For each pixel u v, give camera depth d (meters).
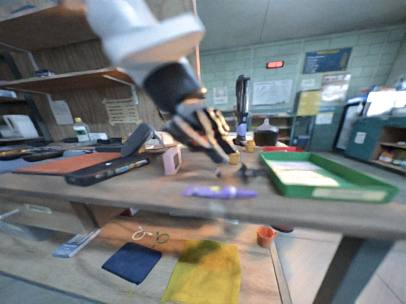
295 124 2.712
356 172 0.215
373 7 1.813
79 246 0.630
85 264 0.567
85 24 0.599
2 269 0.557
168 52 0.134
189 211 0.174
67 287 0.488
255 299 0.440
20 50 0.784
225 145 0.236
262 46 2.559
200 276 0.509
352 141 2.302
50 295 0.578
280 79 2.693
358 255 0.175
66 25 0.601
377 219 0.142
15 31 0.630
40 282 0.506
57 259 0.592
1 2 1.587
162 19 0.614
